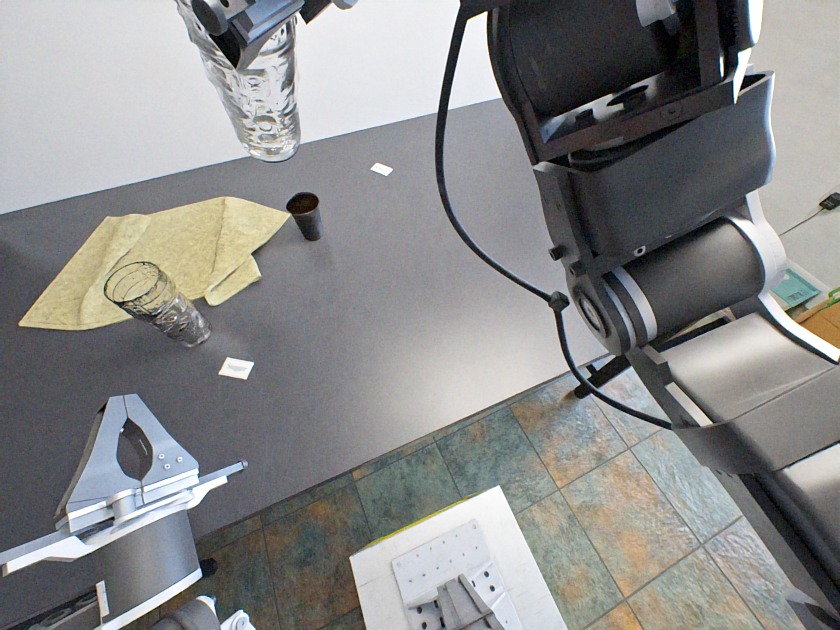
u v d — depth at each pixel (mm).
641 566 1063
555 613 650
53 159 731
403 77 885
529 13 125
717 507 1148
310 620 997
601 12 111
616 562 1068
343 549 1089
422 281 664
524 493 1172
